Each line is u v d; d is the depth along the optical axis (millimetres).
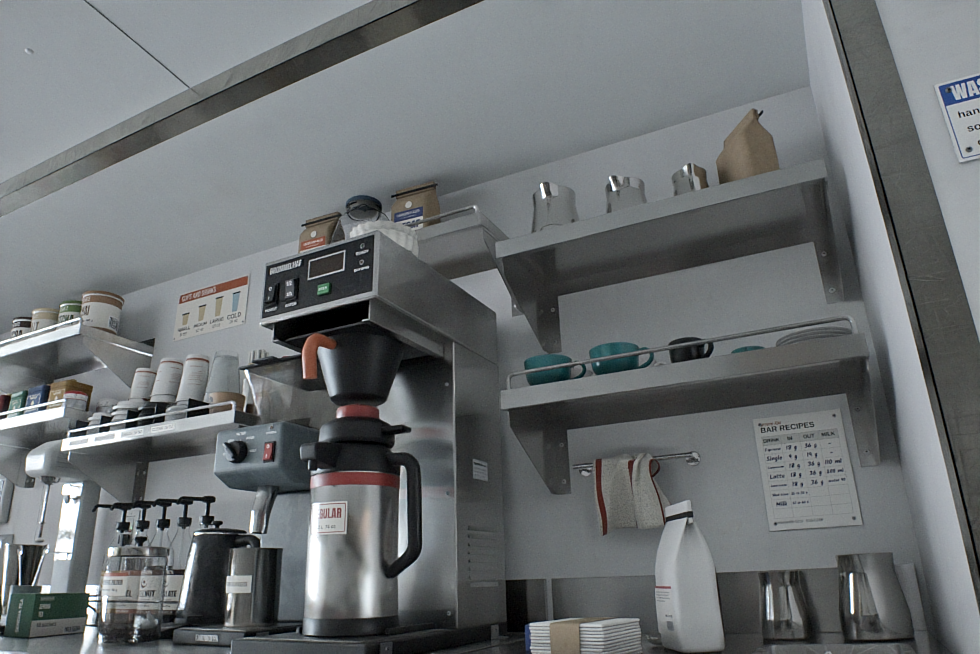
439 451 1236
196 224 1859
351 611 1015
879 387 1162
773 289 1297
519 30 1228
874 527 1103
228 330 1986
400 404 1307
